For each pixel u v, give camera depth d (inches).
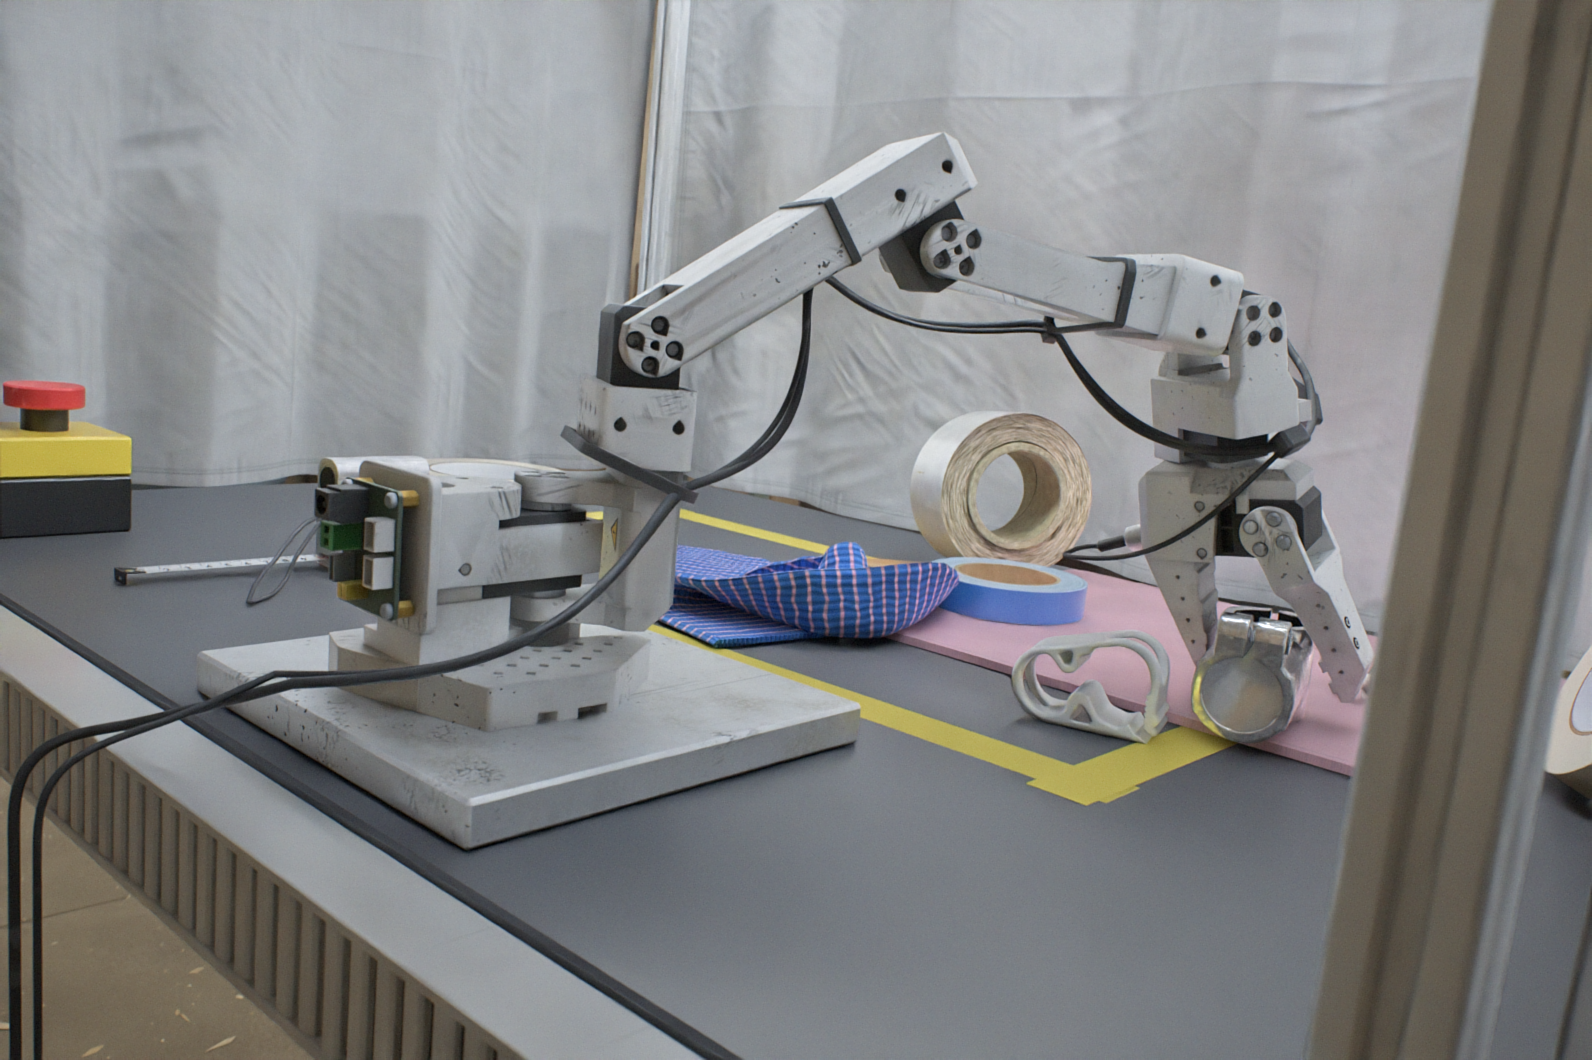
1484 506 7.11
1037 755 19.69
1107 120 35.31
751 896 14.20
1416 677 7.23
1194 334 20.15
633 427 17.88
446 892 14.01
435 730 16.63
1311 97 31.02
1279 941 14.26
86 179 33.31
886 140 39.41
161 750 17.11
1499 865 7.12
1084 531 36.58
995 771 18.85
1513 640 6.89
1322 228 31.38
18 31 31.23
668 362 17.90
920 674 23.59
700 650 21.51
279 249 36.78
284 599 24.78
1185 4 33.33
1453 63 29.17
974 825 16.76
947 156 18.51
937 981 12.74
